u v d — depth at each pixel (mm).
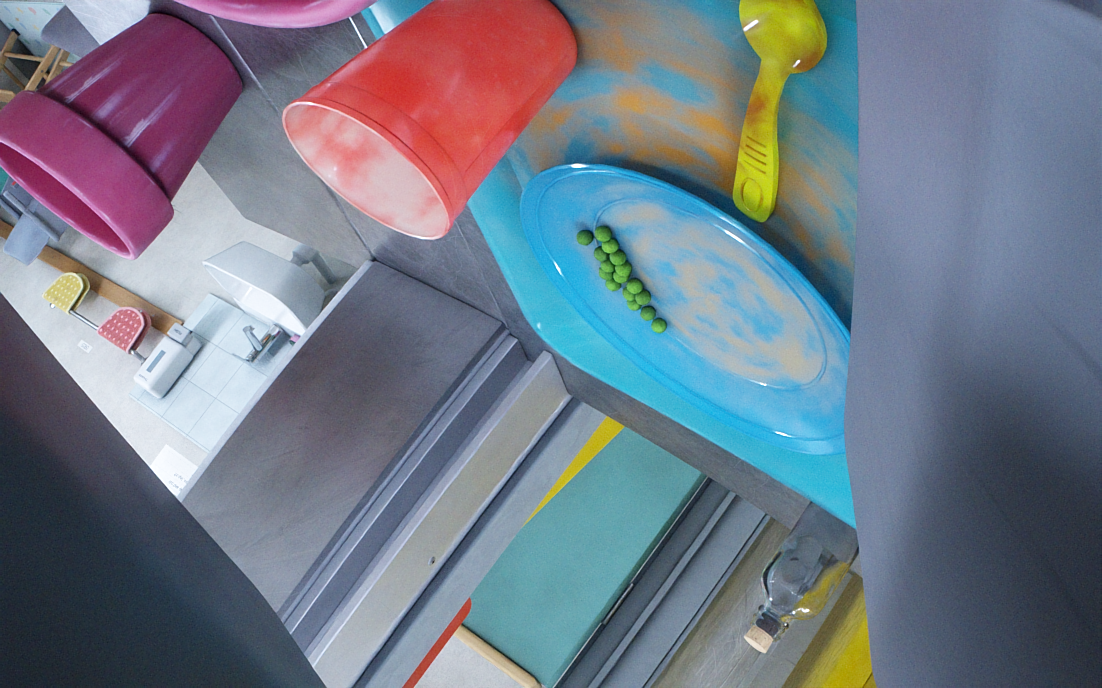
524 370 663
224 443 664
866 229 63
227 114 537
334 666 642
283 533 633
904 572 69
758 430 465
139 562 51
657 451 1725
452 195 269
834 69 213
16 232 3195
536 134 356
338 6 131
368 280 660
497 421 620
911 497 63
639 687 1699
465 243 532
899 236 54
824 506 488
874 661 86
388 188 310
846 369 364
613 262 407
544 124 345
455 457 662
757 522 1700
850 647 1402
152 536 57
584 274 446
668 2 228
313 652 621
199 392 2925
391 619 669
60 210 518
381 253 640
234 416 2864
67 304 3094
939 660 69
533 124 350
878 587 81
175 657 53
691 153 303
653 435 638
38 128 393
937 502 58
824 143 249
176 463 2897
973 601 58
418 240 573
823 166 261
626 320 467
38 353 58
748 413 464
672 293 415
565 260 439
